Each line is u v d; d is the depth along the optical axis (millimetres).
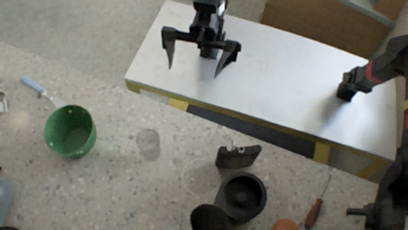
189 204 679
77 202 667
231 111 866
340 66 942
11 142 722
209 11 596
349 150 845
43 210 652
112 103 784
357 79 749
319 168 724
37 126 747
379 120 860
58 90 796
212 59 930
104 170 705
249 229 657
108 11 2127
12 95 785
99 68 1903
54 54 1947
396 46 508
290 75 916
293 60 942
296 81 908
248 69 919
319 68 934
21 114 759
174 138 748
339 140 826
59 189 678
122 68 1907
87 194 677
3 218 613
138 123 762
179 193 689
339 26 1302
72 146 721
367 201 686
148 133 751
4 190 608
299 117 854
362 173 970
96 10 2132
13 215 637
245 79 903
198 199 684
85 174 698
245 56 940
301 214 673
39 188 675
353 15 1210
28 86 799
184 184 698
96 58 1937
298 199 689
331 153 1578
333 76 923
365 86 747
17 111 763
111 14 2114
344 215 671
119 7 2146
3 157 702
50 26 2062
